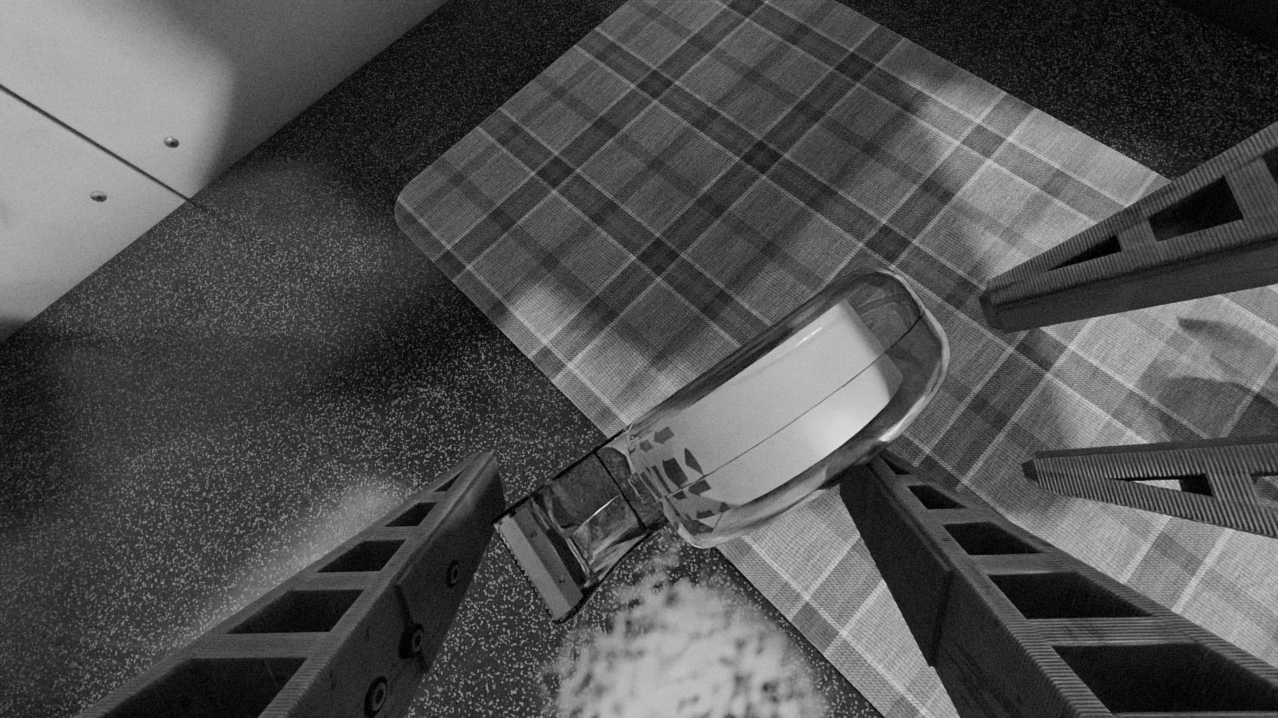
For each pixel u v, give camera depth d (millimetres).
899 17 349
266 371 308
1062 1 340
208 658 55
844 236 295
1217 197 61
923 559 67
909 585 72
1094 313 73
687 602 245
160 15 293
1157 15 328
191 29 306
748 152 320
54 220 319
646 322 289
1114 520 235
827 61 337
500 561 259
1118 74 317
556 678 240
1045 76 322
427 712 240
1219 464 53
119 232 348
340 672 55
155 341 322
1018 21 338
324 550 269
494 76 368
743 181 313
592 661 240
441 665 246
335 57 374
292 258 333
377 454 284
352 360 304
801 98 329
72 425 309
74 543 284
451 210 328
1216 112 302
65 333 331
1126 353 258
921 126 314
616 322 291
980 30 338
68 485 296
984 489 244
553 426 279
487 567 259
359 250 330
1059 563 61
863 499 89
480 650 247
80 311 336
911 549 71
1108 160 294
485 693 240
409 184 338
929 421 257
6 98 271
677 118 334
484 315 305
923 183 301
